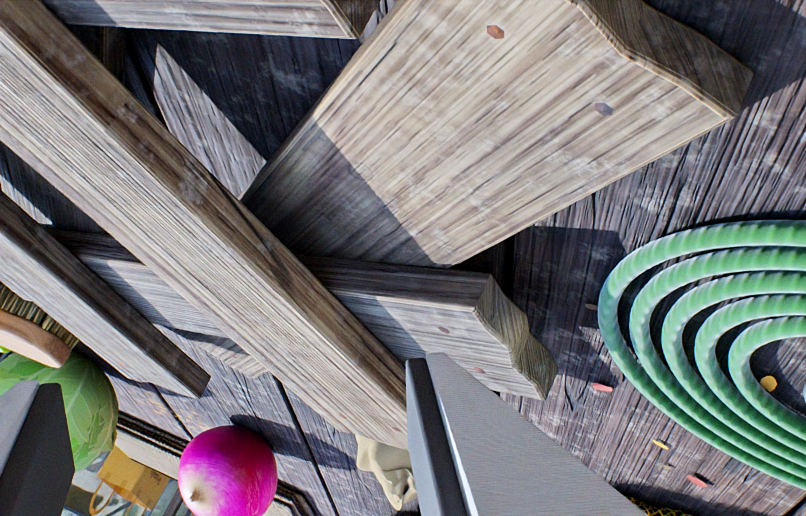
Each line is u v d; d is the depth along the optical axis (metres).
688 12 0.273
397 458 0.716
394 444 0.553
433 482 0.082
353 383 0.490
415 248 0.422
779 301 0.360
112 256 0.563
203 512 0.918
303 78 0.384
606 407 0.531
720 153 0.317
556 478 0.077
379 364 0.477
